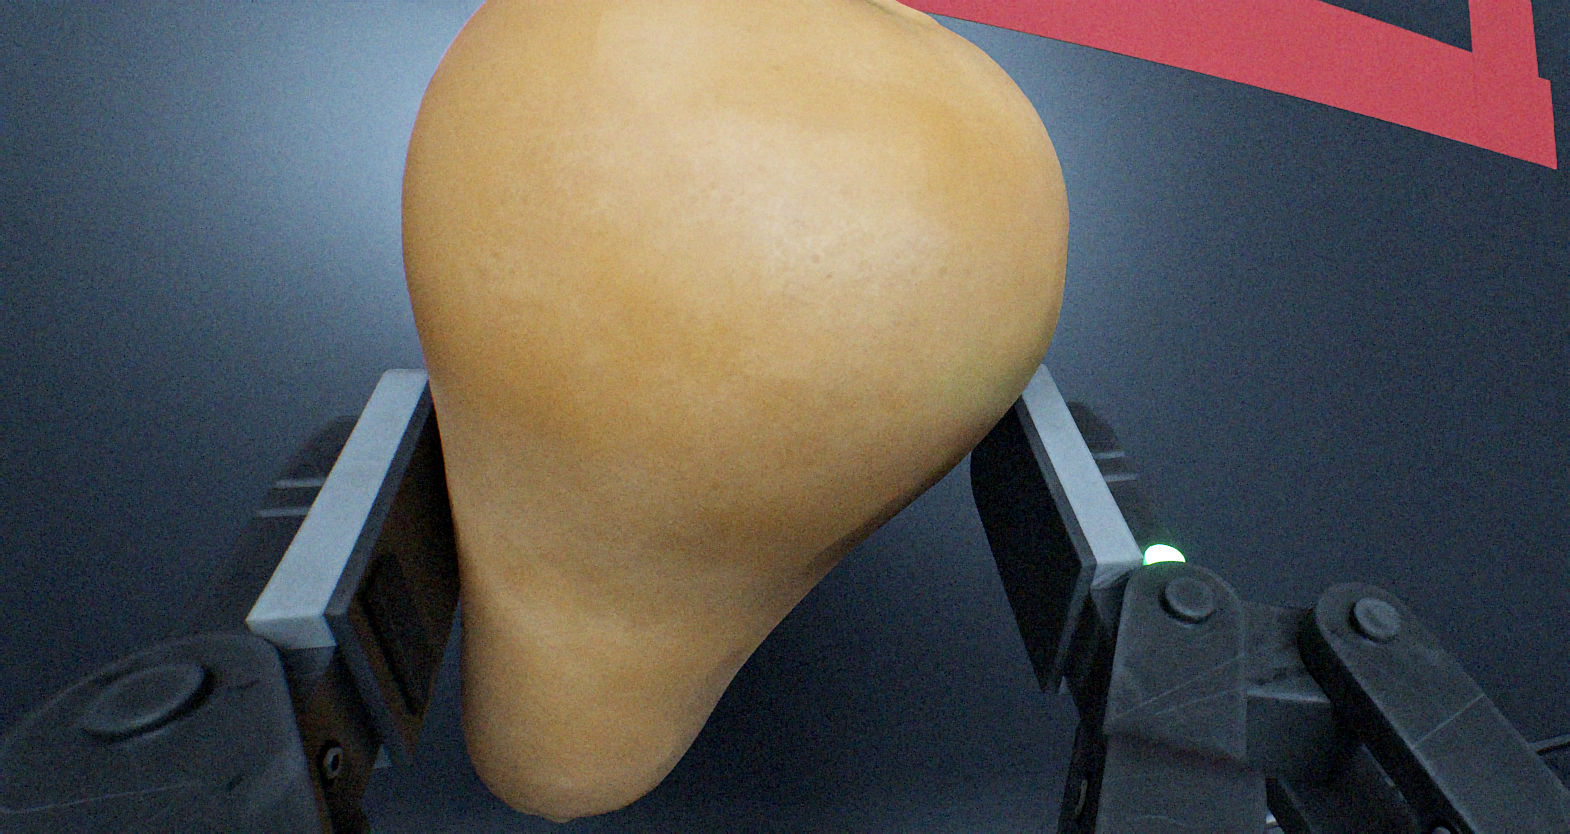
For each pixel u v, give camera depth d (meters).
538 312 0.061
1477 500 0.309
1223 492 0.267
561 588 0.078
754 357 0.063
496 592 0.081
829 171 0.064
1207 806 0.059
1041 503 0.096
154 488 0.162
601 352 0.062
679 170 0.061
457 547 0.085
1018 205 0.079
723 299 0.062
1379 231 0.304
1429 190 0.316
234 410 0.169
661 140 0.061
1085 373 0.254
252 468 0.169
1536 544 0.319
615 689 0.088
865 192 0.065
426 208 0.063
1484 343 0.319
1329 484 0.283
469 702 0.093
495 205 0.060
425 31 0.193
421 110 0.066
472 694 0.092
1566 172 0.351
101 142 0.166
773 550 0.078
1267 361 0.279
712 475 0.068
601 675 0.086
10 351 0.157
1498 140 0.335
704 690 0.098
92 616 0.157
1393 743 0.073
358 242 0.183
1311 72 0.300
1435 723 0.075
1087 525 0.090
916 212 0.068
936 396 0.075
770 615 0.093
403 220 0.066
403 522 0.073
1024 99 0.089
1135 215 0.266
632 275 0.060
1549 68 0.355
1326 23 0.306
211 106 0.174
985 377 0.079
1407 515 0.295
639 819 0.192
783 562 0.081
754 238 0.062
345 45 0.186
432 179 0.062
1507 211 0.332
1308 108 0.298
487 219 0.060
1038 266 0.082
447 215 0.062
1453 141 0.325
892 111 0.069
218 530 0.166
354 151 0.184
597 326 0.061
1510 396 0.321
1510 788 0.069
